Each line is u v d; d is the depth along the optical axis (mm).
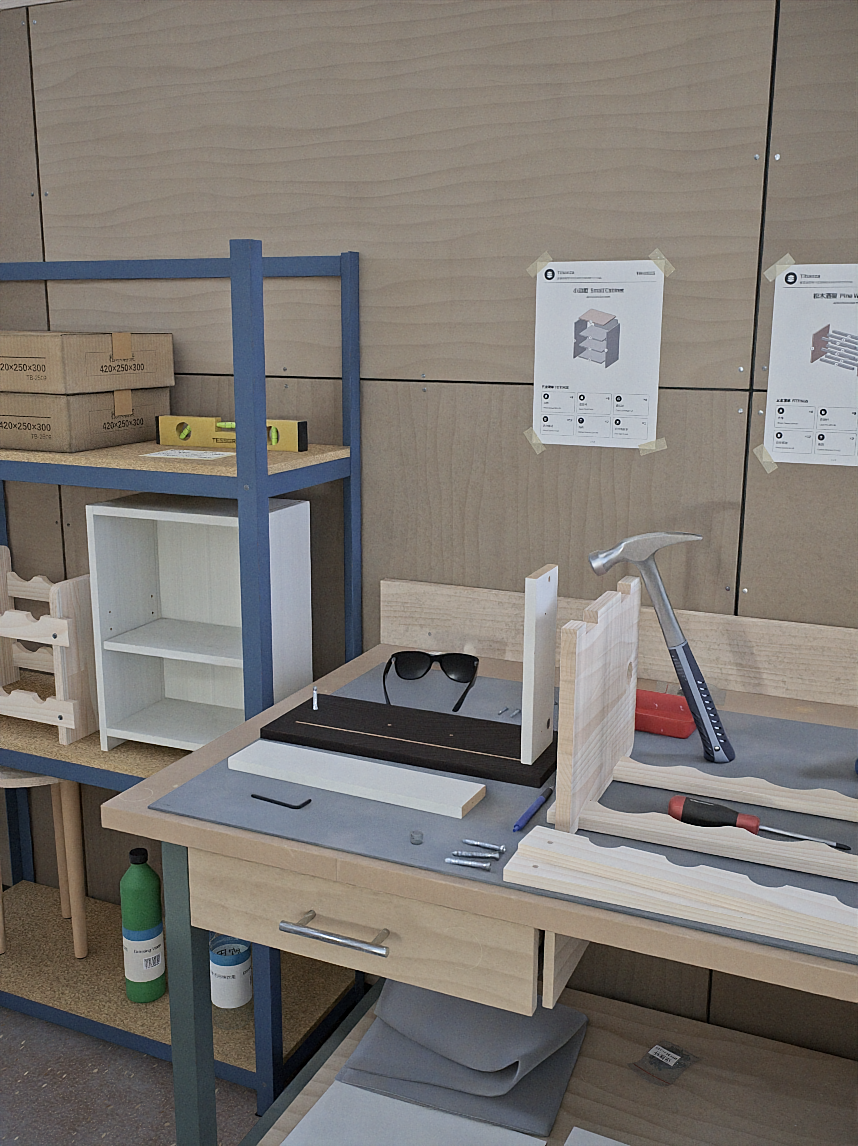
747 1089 1752
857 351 1662
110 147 2130
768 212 1675
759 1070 1796
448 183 1870
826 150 1626
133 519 2029
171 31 2027
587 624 1290
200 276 2090
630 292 1781
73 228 2203
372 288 1965
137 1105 2012
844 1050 1888
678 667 1479
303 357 2049
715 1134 1654
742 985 1941
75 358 1879
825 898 1093
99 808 2488
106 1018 2100
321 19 1904
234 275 1662
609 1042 1864
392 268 1942
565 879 1158
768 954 1057
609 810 1315
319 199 1973
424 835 1288
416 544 2030
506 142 1816
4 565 2343
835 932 1052
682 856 1240
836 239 1644
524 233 1834
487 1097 1708
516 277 1854
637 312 1783
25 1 2140
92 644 2082
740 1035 1884
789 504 1747
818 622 1765
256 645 1781
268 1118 1709
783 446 1732
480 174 1845
